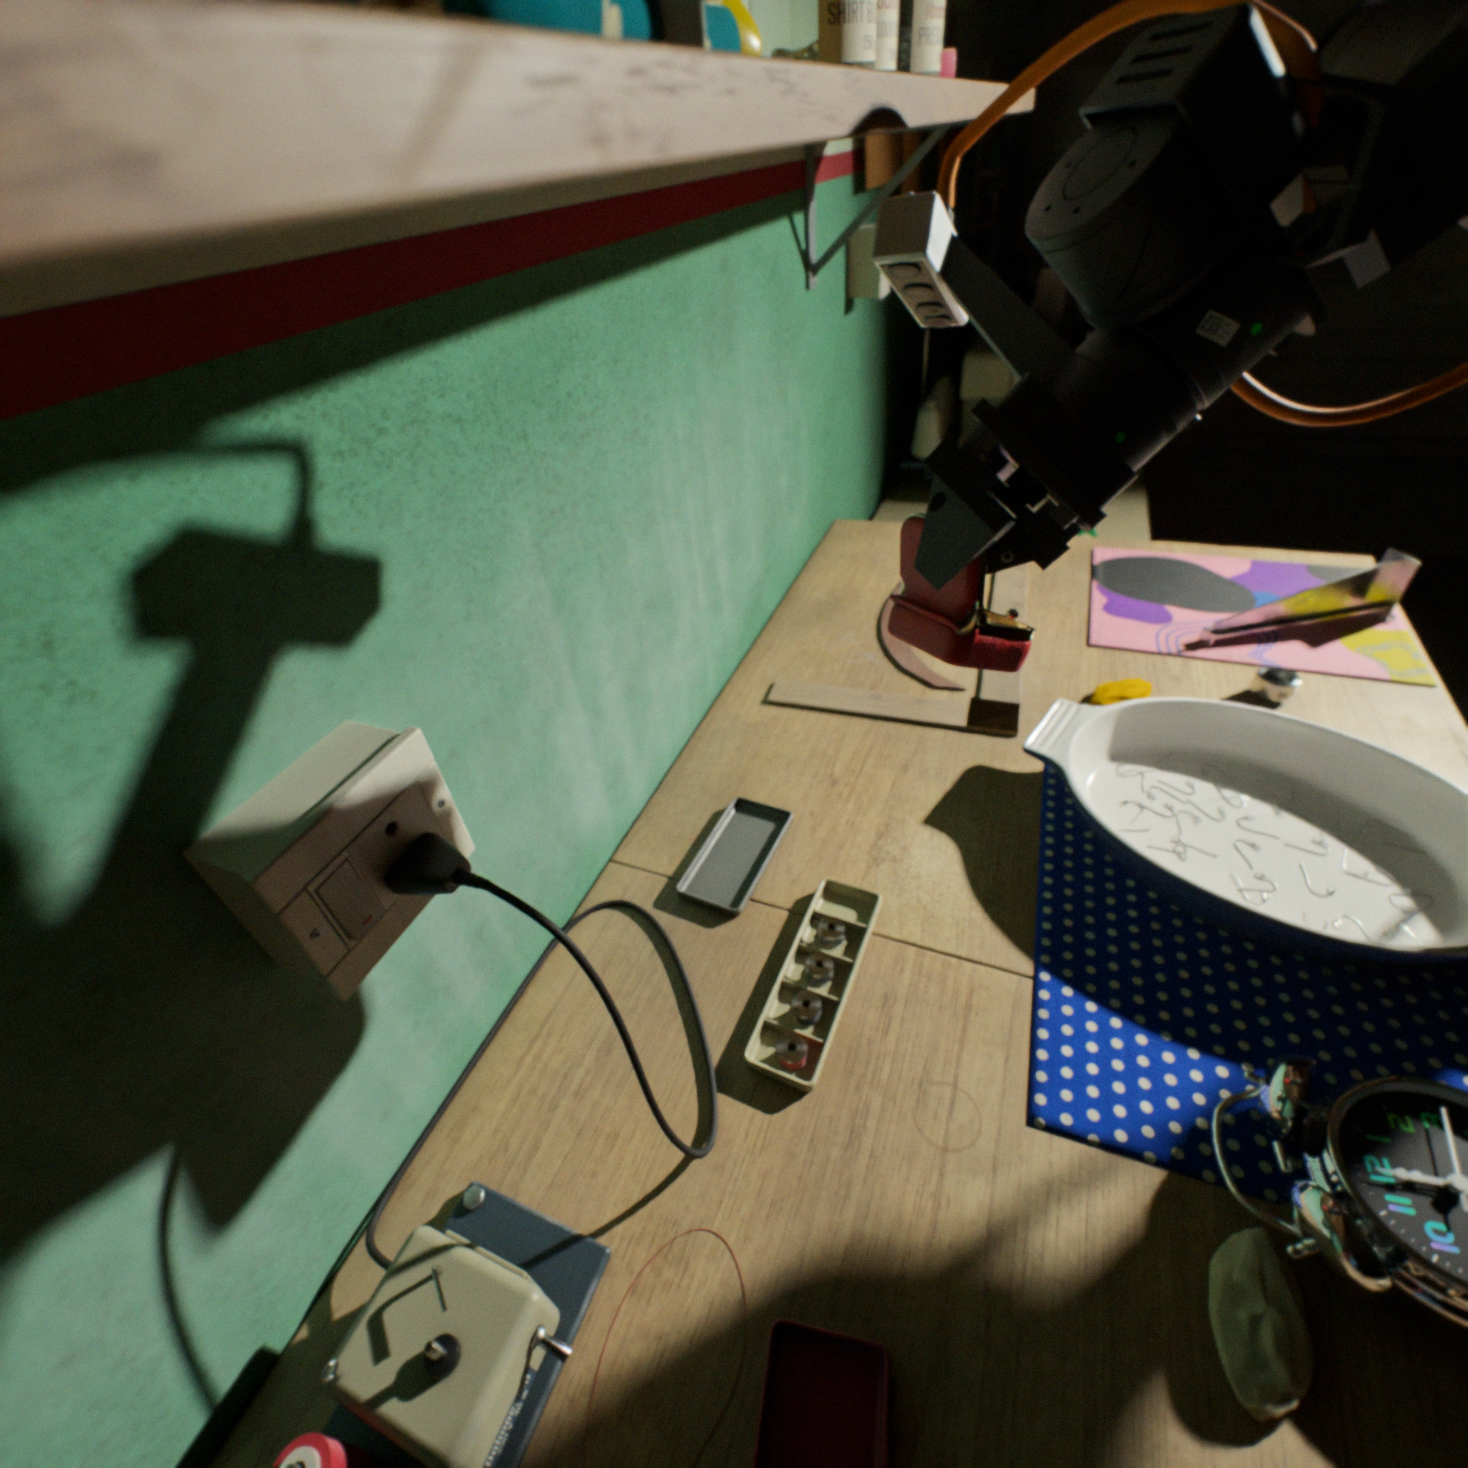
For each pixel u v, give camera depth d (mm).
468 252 378
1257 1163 412
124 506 255
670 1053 497
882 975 527
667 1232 415
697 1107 467
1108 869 579
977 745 709
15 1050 254
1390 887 534
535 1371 359
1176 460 3350
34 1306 274
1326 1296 365
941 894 577
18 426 225
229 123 70
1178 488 3113
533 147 108
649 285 542
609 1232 417
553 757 534
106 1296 298
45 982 259
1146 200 242
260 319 287
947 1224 404
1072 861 589
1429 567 2437
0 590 228
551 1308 367
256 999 339
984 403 292
